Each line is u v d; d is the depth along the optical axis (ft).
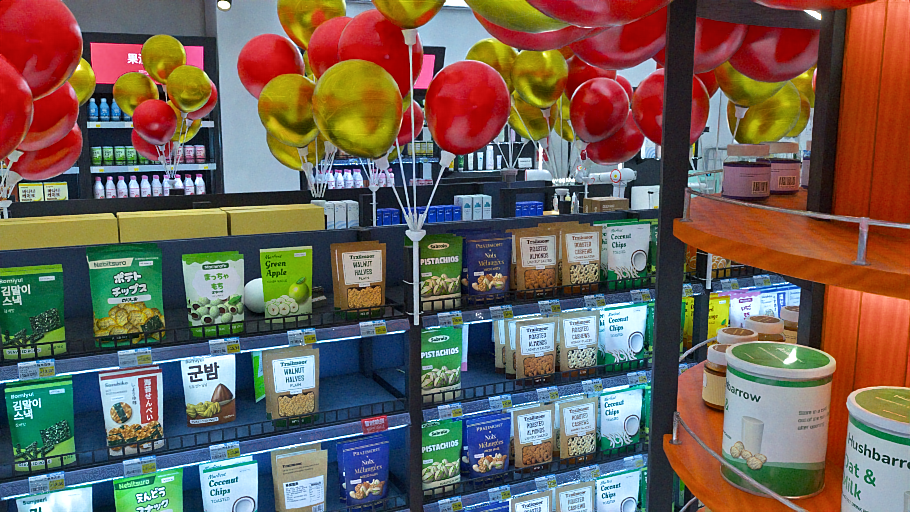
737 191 4.374
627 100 9.872
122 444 6.070
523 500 8.043
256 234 7.591
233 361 6.819
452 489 7.552
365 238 7.870
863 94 3.373
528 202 14.595
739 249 3.074
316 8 8.408
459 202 14.084
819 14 4.368
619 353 8.163
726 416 3.442
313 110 6.192
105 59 17.918
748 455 3.326
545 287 7.557
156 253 6.114
